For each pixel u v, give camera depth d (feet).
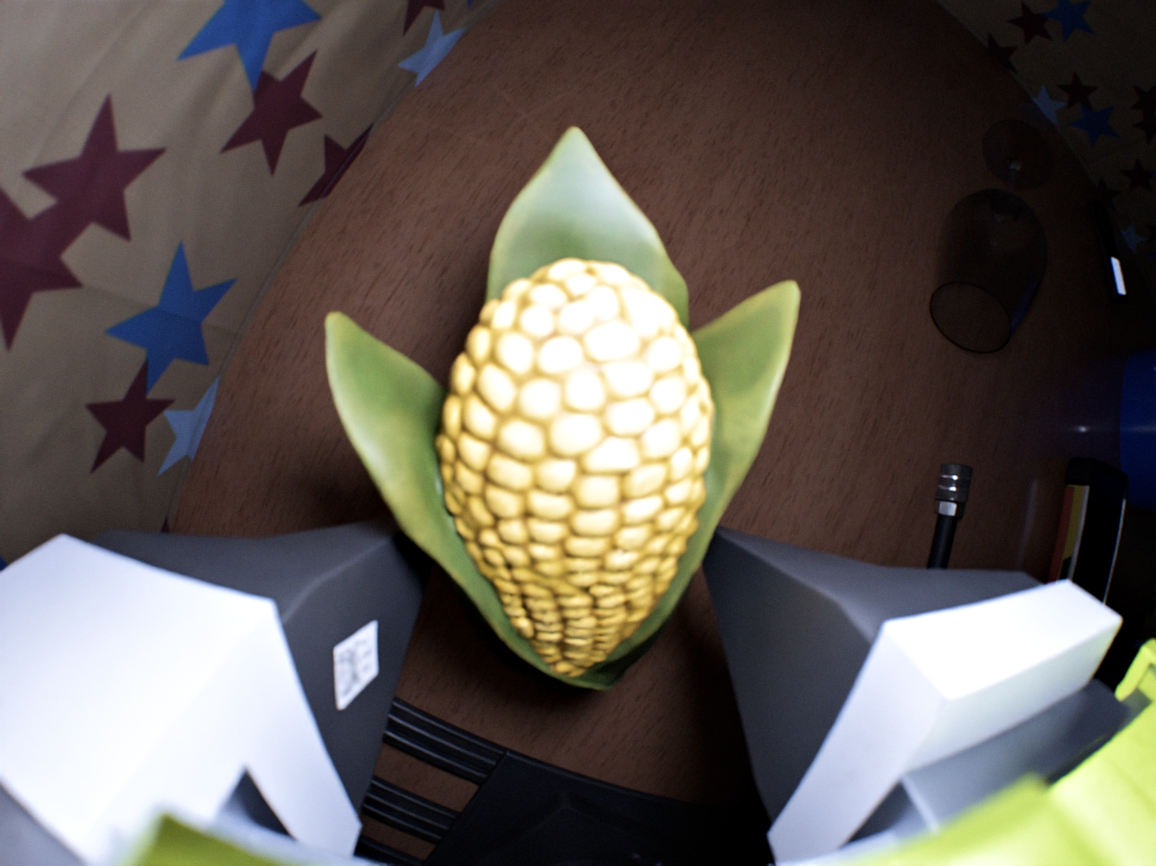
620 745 0.758
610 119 0.747
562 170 0.203
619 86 0.749
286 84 0.432
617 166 0.749
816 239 0.791
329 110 0.549
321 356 0.699
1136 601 1.047
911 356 0.818
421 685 0.719
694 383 0.177
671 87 0.760
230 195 0.471
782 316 0.184
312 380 0.698
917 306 0.821
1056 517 0.901
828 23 0.808
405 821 0.655
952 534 0.766
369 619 0.181
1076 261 0.925
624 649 0.262
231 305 0.604
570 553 0.183
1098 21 0.423
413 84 0.696
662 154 0.758
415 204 0.713
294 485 0.695
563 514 0.172
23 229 0.190
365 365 0.188
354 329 0.187
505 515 0.177
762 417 0.182
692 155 0.764
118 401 0.432
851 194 0.802
